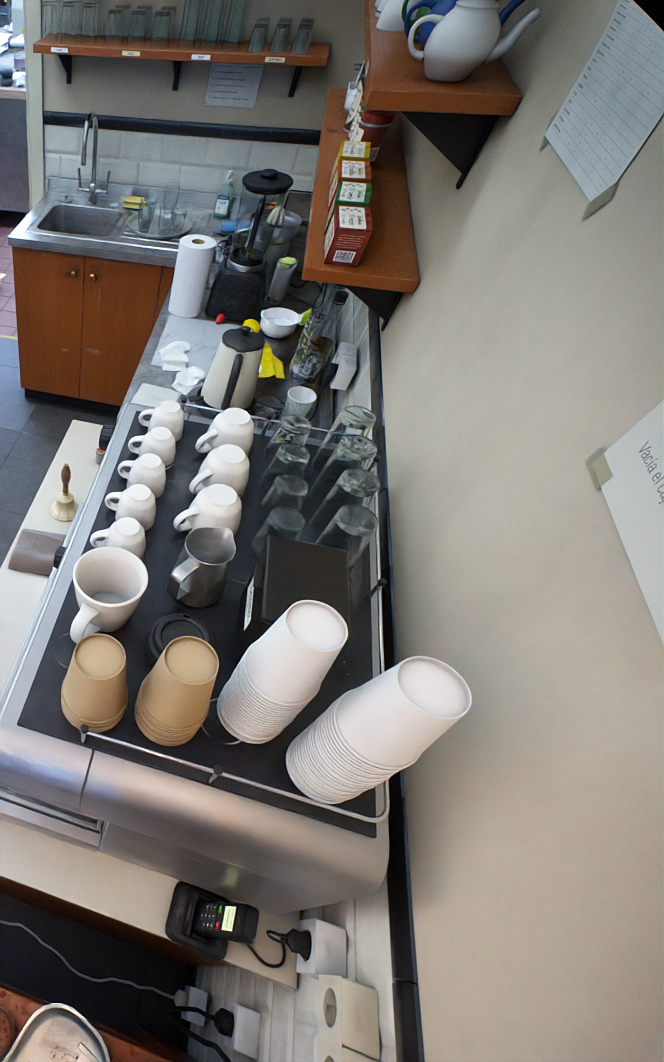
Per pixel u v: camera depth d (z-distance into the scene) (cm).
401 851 64.7
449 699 42.3
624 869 38.9
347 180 128.9
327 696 65.7
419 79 96.6
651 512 44.0
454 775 59.5
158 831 65.2
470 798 56.0
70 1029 84.3
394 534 91.9
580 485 52.5
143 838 70.6
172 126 236.5
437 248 108.8
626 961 37.3
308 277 118.5
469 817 55.5
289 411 151.9
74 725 63.6
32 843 95.3
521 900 46.8
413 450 93.3
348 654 69.0
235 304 189.0
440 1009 53.0
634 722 40.9
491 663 58.2
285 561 62.2
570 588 50.2
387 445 106.4
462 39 89.5
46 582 129.0
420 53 95.2
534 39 91.4
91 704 58.0
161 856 75.9
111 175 258.3
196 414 162.2
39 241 236.1
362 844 56.6
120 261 234.6
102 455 150.0
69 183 264.3
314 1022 76.7
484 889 51.1
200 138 237.4
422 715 41.4
